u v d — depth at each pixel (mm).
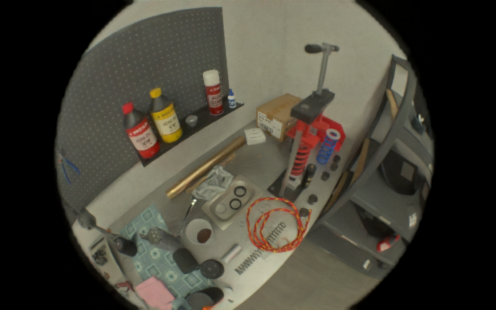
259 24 658
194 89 615
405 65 190
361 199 554
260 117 949
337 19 527
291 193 675
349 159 1090
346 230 772
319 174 753
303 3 581
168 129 517
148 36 337
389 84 519
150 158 515
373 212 515
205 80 568
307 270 1050
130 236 528
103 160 426
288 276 1036
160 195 701
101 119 362
